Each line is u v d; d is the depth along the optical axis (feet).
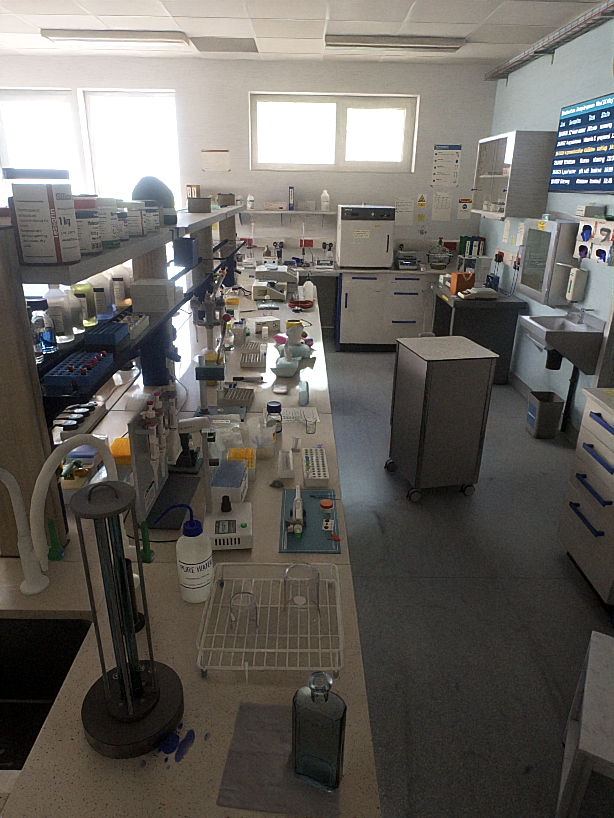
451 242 20.782
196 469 5.512
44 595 3.874
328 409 7.189
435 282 19.004
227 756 2.805
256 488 5.293
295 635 3.494
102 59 18.642
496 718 6.376
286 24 14.460
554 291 13.561
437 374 9.792
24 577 4.046
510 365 17.525
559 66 14.360
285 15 13.687
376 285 19.235
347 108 19.854
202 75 18.846
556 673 6.985
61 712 3.021
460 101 19.204
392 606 8.060
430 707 6.499
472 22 13.939
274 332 10.867
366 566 8.899
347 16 13.669
